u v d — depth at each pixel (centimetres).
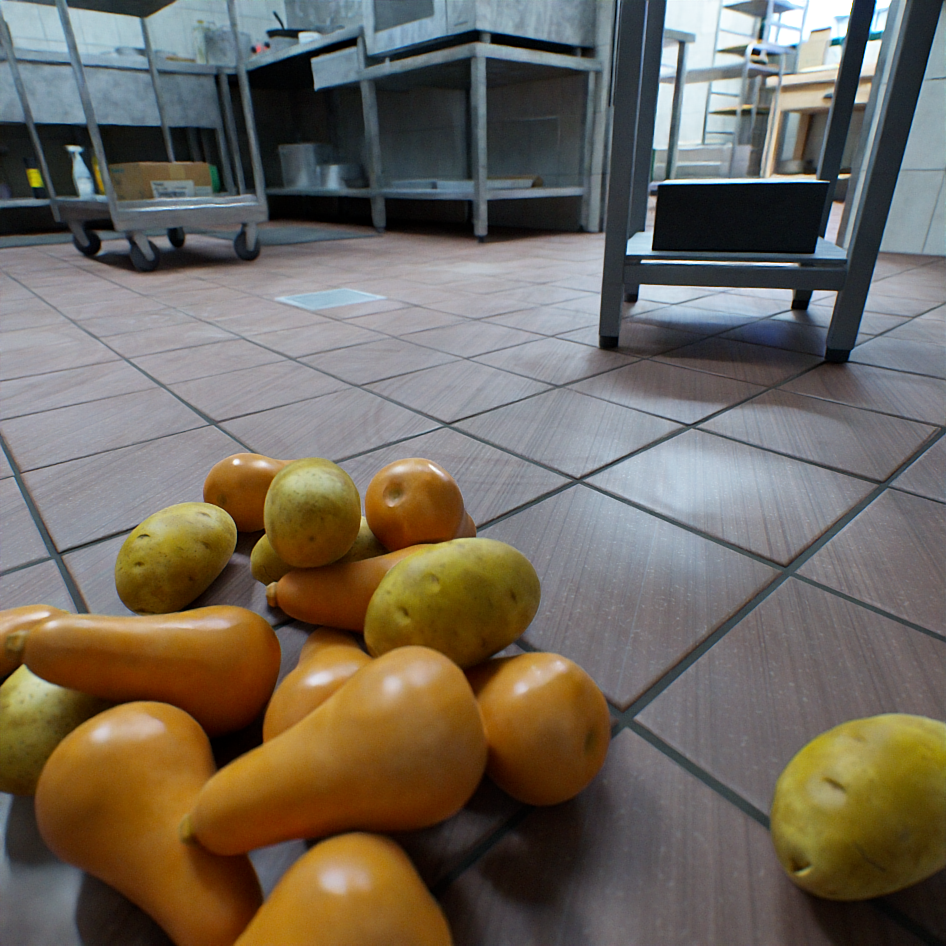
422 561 30.6
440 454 66.0
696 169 422.6
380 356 101.7
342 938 18.4
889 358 95.1
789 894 25.5
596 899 25.4
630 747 32.1
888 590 43.5
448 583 29.6
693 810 28.9
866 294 88.1
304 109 453.7
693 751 31.8
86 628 28.1
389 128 387.4
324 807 22.2
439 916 20.7
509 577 31.0
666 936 24.2
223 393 85.7
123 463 65.2
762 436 68.7
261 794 22.6
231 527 45.5
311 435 71.3
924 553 47.6
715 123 591.8
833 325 91.7
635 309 132.3
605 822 28.4
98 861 23.5
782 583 44.7
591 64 262.3
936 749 24.0
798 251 94.2
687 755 31.7
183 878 23.0
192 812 23.5
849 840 22.5
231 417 77.2
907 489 57.0
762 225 94.2
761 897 25.4
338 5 387.6
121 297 156.5
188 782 25.5
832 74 451.1
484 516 53.8
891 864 22.3
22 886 26.3
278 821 22.4
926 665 37.1
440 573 29.9
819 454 64.1
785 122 540.4
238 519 49.2
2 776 27.2
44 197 340.3
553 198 308.4
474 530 47.1
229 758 31.9
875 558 47.1
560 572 46.2
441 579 29.7
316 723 23.7
